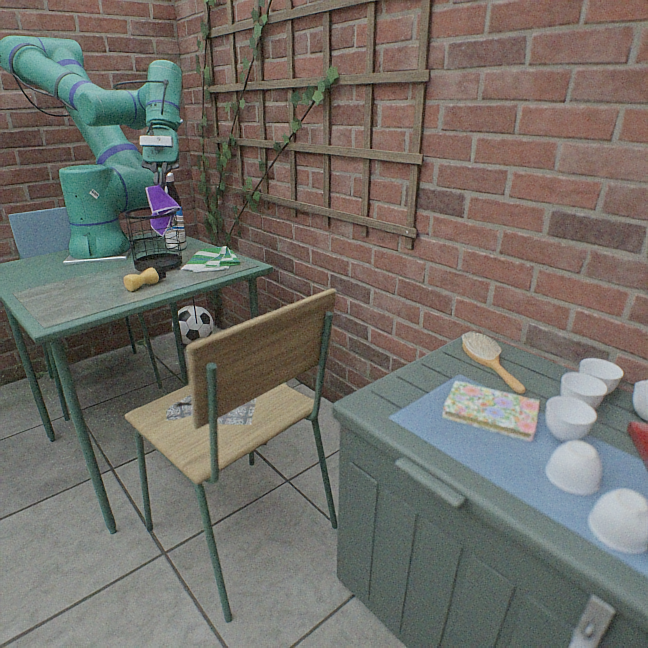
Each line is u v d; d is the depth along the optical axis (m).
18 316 1.106
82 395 2.050
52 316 1.099
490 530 0.745
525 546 0.682
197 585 1.228
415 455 0.832
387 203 1.446
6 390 2.078
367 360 1.745
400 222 1.425
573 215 1.027
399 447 0.854
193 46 2.042
